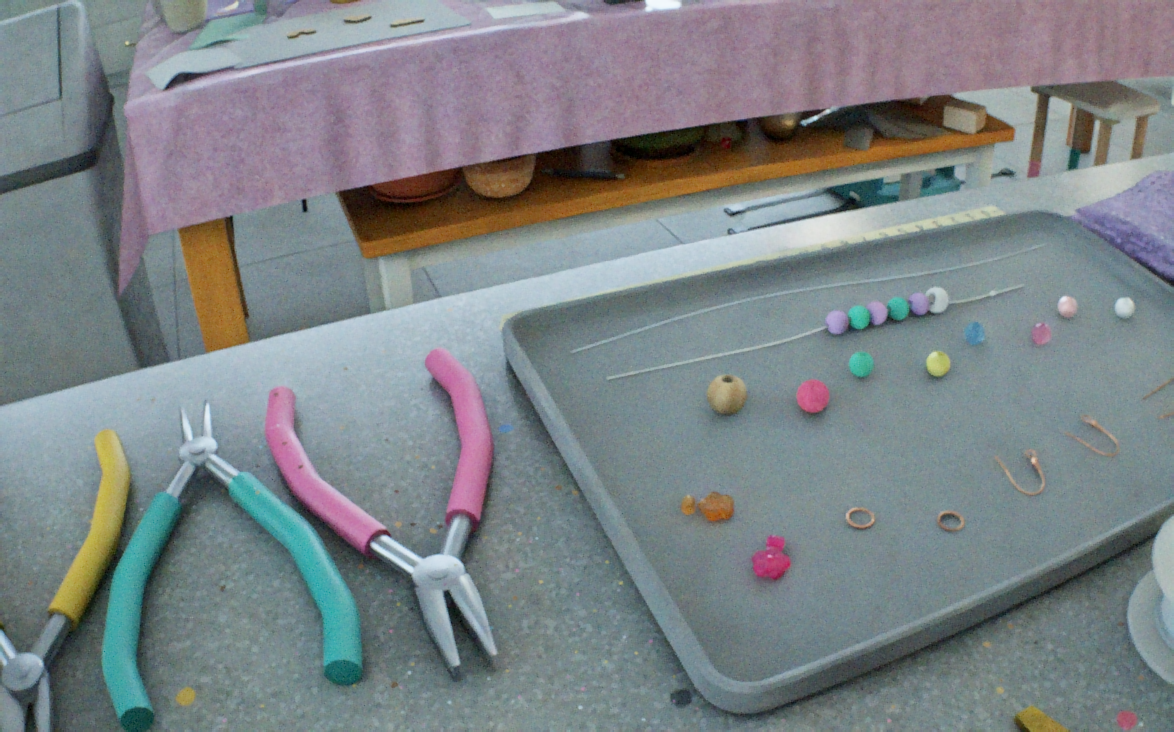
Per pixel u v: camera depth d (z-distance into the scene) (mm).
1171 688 198
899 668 215
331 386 319
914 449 278
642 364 320
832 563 242
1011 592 221
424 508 269
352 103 1287
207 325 1398
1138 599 222
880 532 250
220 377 325
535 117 1398
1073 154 2349
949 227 382
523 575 247
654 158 1664
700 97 1475
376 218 1525
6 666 204
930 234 380
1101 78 1802
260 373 327
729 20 1439
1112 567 236
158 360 1803
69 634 225
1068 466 267
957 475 267
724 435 288
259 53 1284
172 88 1191
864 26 1529
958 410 293
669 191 1613
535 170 1661
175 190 1238
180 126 1204
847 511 258
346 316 2174
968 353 319
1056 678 207
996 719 199
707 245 395
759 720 206
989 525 249
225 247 1352
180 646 225
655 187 1599
